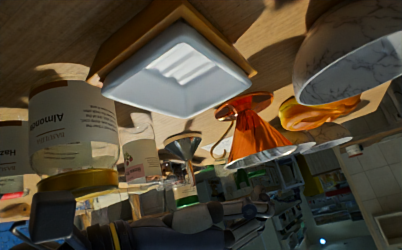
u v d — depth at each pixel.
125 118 0.347
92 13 0.175
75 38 0.192
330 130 0.599
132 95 0.205
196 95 0.258
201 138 0.493
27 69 0.211
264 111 0.468
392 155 2.284
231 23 0.220
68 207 0.155
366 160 2.376
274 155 0.426
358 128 2.458
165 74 0.223
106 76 0.187
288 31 0.252
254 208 0.248
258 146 0.343
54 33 0.183
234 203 0.255
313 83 0.291
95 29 0.189
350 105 0.420
